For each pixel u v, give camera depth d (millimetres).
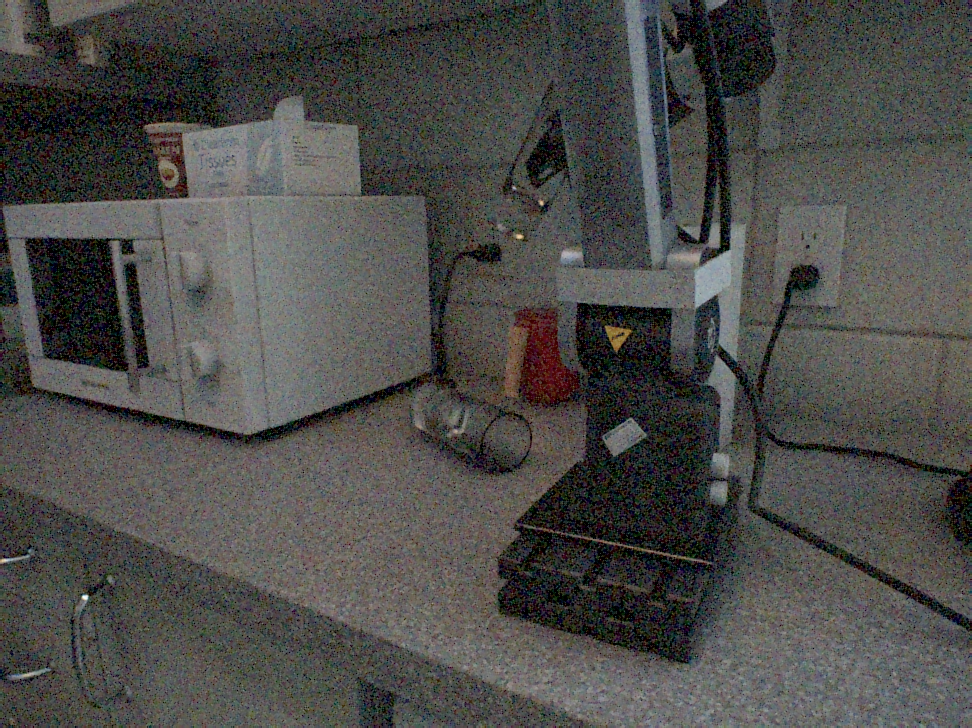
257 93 1229
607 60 362
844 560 435
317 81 1148
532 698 373
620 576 411
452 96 1015
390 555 527
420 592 475
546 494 515
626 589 402
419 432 813
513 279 1022
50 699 842
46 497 650
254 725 603
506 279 1028
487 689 389
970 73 690
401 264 959
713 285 428
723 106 400
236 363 752
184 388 811
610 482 464
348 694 523
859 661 395
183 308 781
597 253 430
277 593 480
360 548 539
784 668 390
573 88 380
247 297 746
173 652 655
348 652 449
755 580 481
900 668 388
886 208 751
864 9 726
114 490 662
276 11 926
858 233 770
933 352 755
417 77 1041
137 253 806
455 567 507
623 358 451
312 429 833
